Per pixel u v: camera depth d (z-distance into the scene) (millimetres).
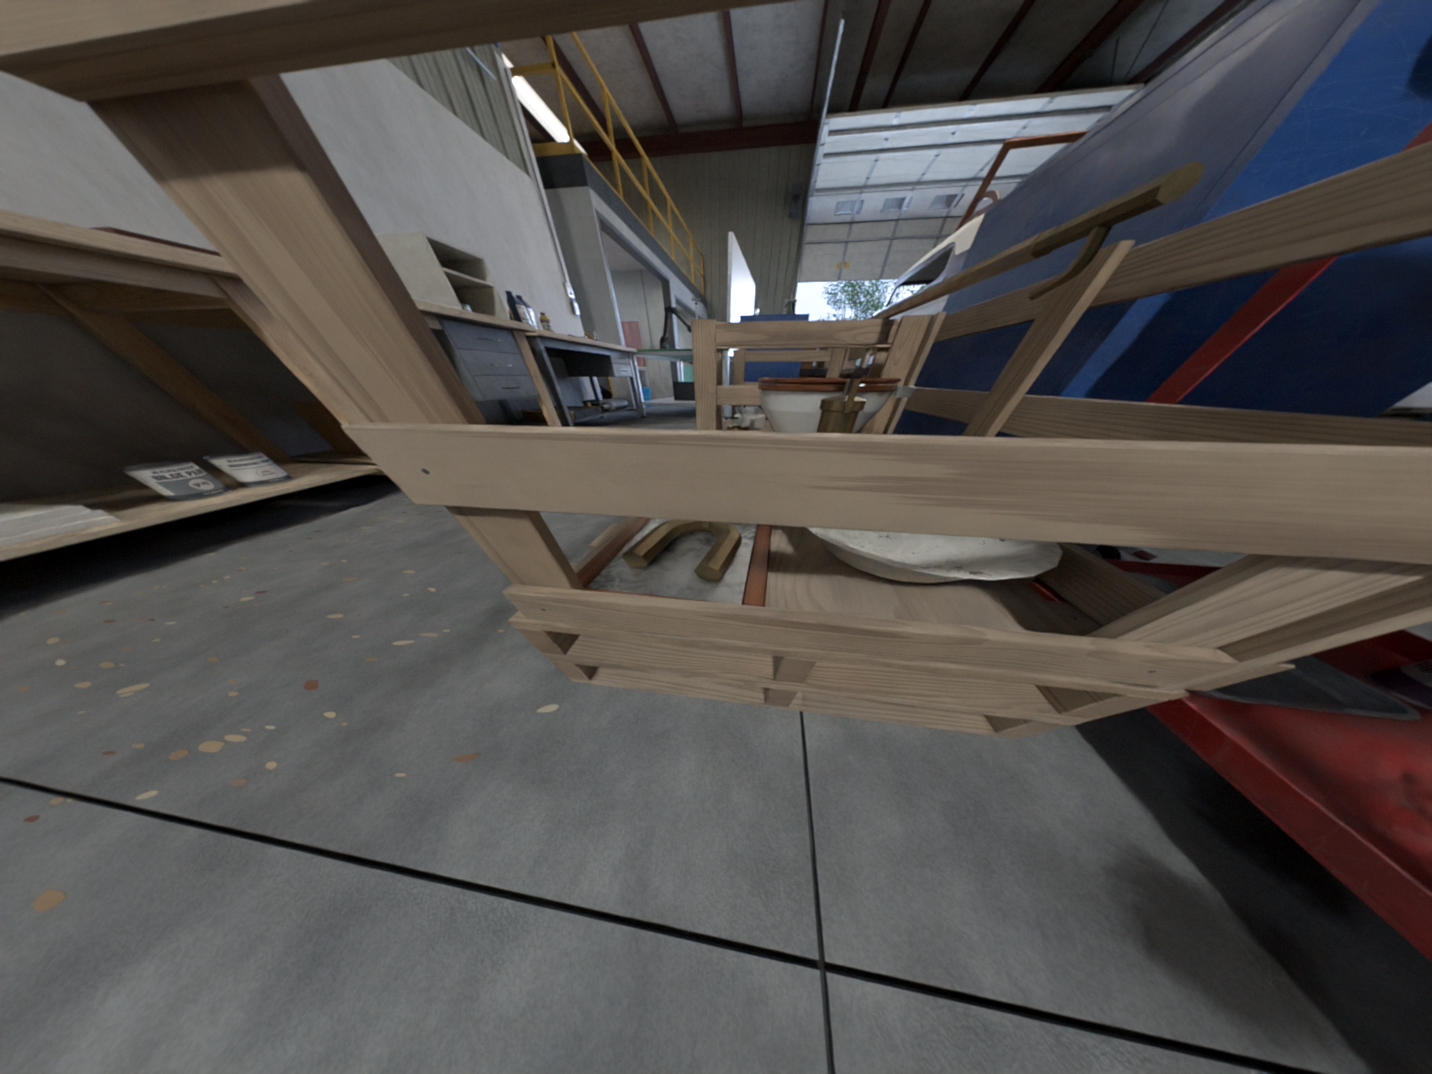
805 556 456
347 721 437
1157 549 881
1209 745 301
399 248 1255
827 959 259
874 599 368
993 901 288
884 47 4774
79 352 905
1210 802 356
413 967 255
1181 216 354
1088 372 450
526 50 4831
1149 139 396
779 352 1651
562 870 305
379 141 1493
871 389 596
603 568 407
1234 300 377
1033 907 285
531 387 1785
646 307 5759
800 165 6465
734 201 6963
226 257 126
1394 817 260
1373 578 168
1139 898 290
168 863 309
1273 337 397
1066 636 242
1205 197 336
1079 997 243
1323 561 164
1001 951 263
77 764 388
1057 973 253
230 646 557
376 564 801
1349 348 395
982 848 320
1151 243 319
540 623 338
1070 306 385
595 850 318
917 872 305
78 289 834
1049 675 280
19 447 846
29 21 80
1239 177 313
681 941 267
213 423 1107
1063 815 345
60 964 256
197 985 247
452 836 328
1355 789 278
